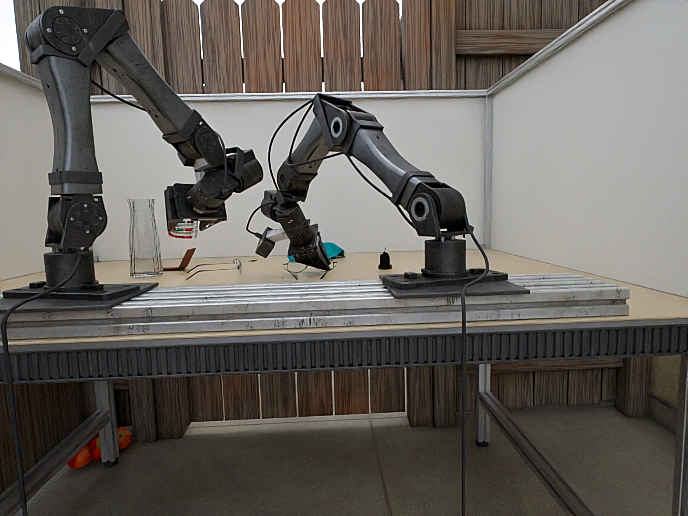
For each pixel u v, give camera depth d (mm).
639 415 1902
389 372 1884
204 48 1705
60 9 623
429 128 1616
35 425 1490
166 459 1683
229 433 1866
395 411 1905
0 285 1102
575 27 1028
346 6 1713
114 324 617
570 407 2016
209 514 1371
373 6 1718
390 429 1863
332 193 1625
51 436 1573
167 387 1809
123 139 1569
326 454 1687
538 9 1785
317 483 1511
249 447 1752
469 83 1804
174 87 1716
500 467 1573
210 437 1837
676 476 723
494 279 699
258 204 1617
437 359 600
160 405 1816
